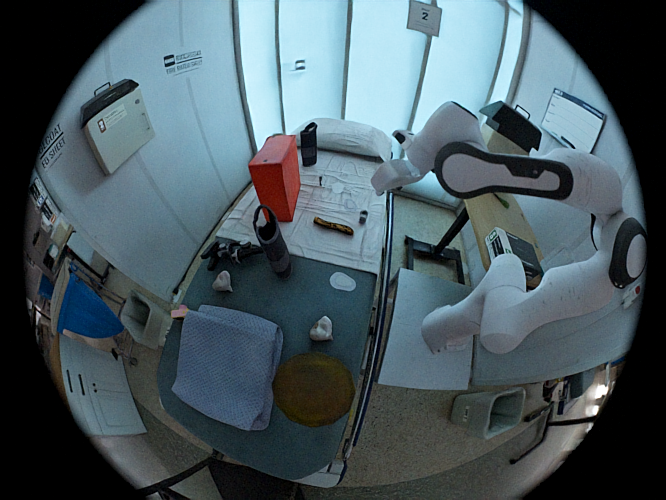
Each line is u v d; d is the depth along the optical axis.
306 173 0.859
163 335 0.721
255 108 1.299
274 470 0.202
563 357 0.218
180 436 0.438
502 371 0.586
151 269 0.841
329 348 0.432
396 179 0.369
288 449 0.255
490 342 0.229
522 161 0.139
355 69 0.906
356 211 0.713
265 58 0.857
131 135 0.361
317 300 0.507
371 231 0.655
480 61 0.489
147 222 0.758
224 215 1.576
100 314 0.430
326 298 0.512
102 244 0.415
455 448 0.501
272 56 0.845
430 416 0.705
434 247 1.349
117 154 0.326
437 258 1.389
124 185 0.505
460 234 1.564
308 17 0.528
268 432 0.280
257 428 0.262
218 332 0.391
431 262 1.365
